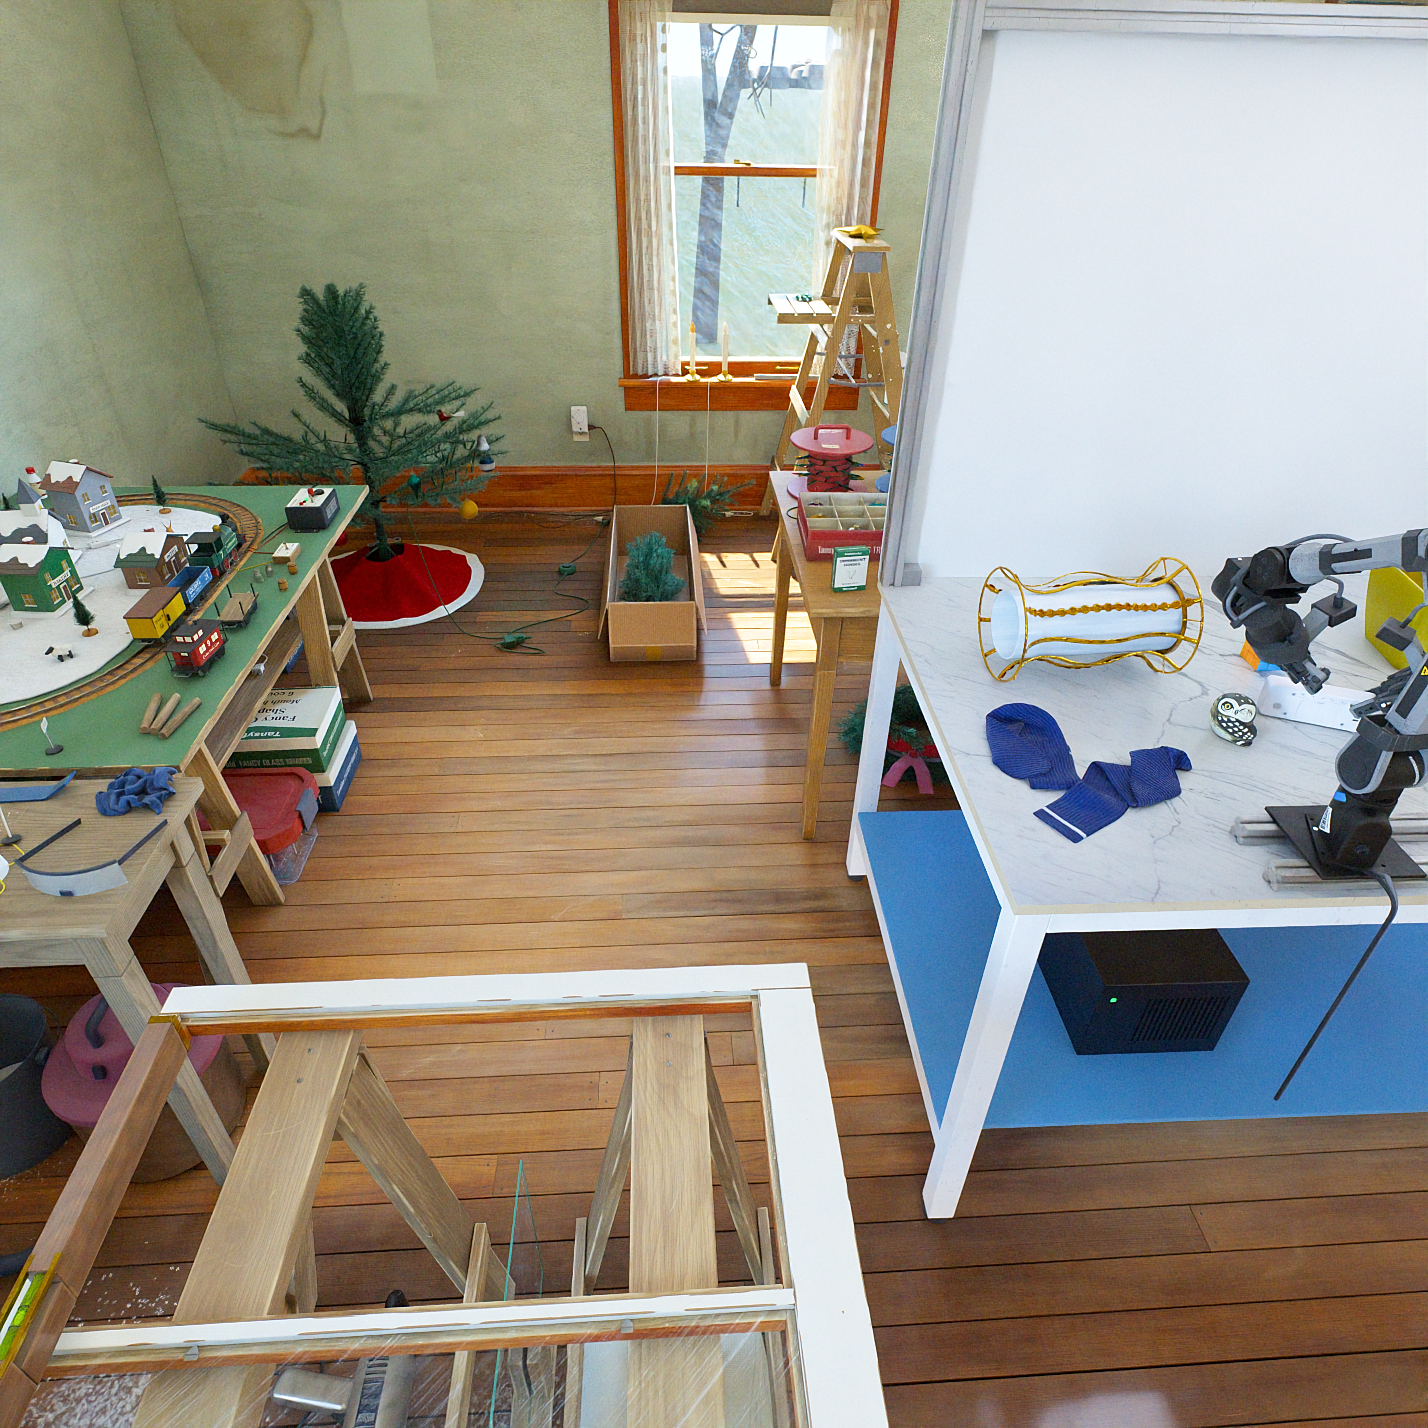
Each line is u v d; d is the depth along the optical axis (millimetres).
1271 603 1284
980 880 2025
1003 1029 1324
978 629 1651
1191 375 1703
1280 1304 1547
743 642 3316
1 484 2539
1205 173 1513
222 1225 953
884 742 2089
